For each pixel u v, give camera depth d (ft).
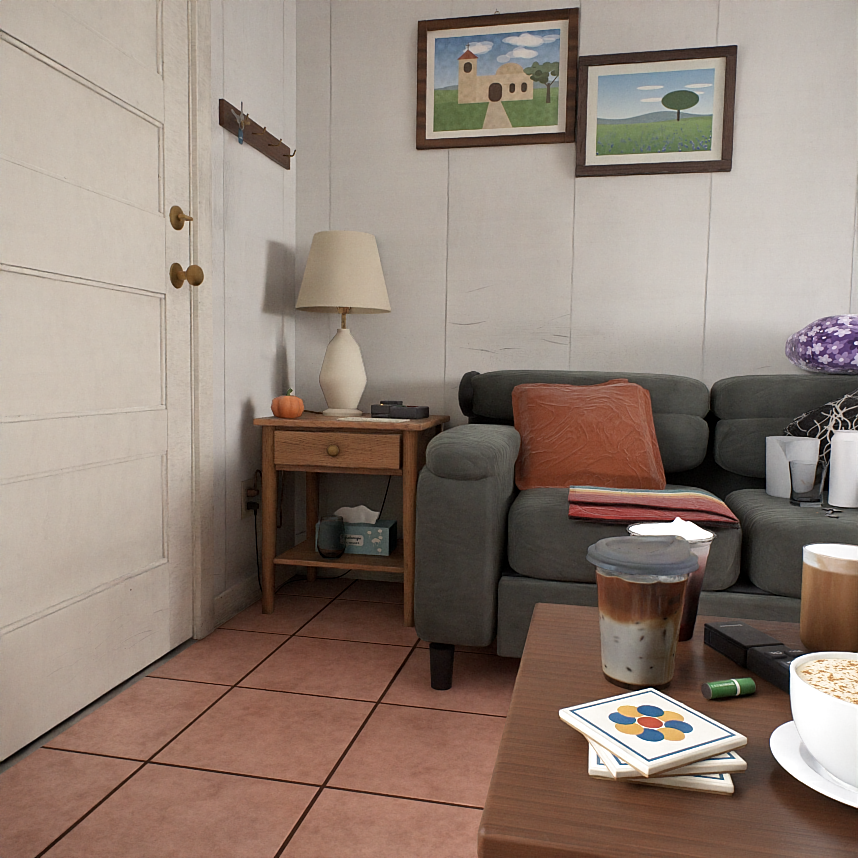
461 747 4.754
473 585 5.373
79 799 4.115
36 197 4.550
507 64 7.802
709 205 7.512
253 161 7.366
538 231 7.873
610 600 2.289
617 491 5.624
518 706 2.170
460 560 5.378
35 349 4.635
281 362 8.183
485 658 6.238
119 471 5.502
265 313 7.746
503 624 5.401
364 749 4.709
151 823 3.910
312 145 8.326
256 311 7.539
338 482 8.546
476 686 5.680
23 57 4.462
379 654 6.289
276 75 7.822
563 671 2.431
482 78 7.867
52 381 4.790
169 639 6.170
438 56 7.947
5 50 4.326
